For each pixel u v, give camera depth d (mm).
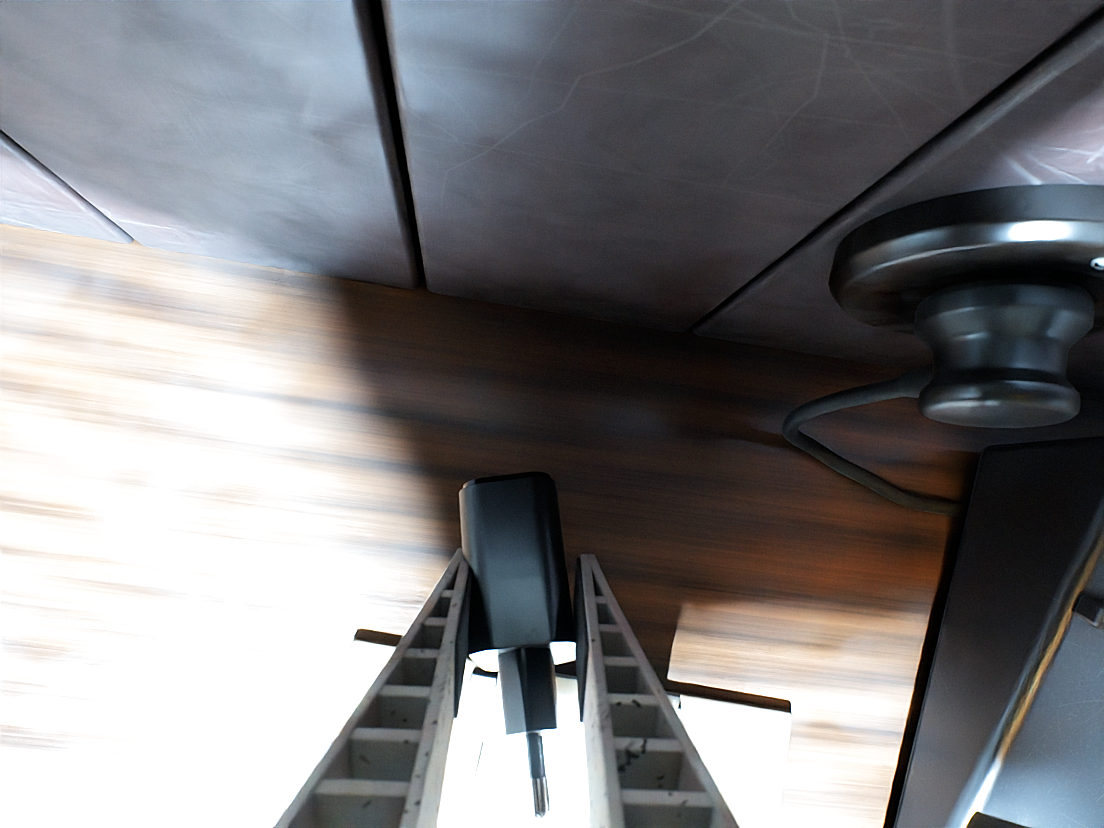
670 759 133
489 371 290
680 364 300
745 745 280
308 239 245
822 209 175
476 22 124
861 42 117
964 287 175
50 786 254
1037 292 166
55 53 151
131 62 151
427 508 281
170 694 262
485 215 205
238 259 278
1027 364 169
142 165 202
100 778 256
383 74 149
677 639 286
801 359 306
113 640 262
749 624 290
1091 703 244
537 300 280
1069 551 242
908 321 210
